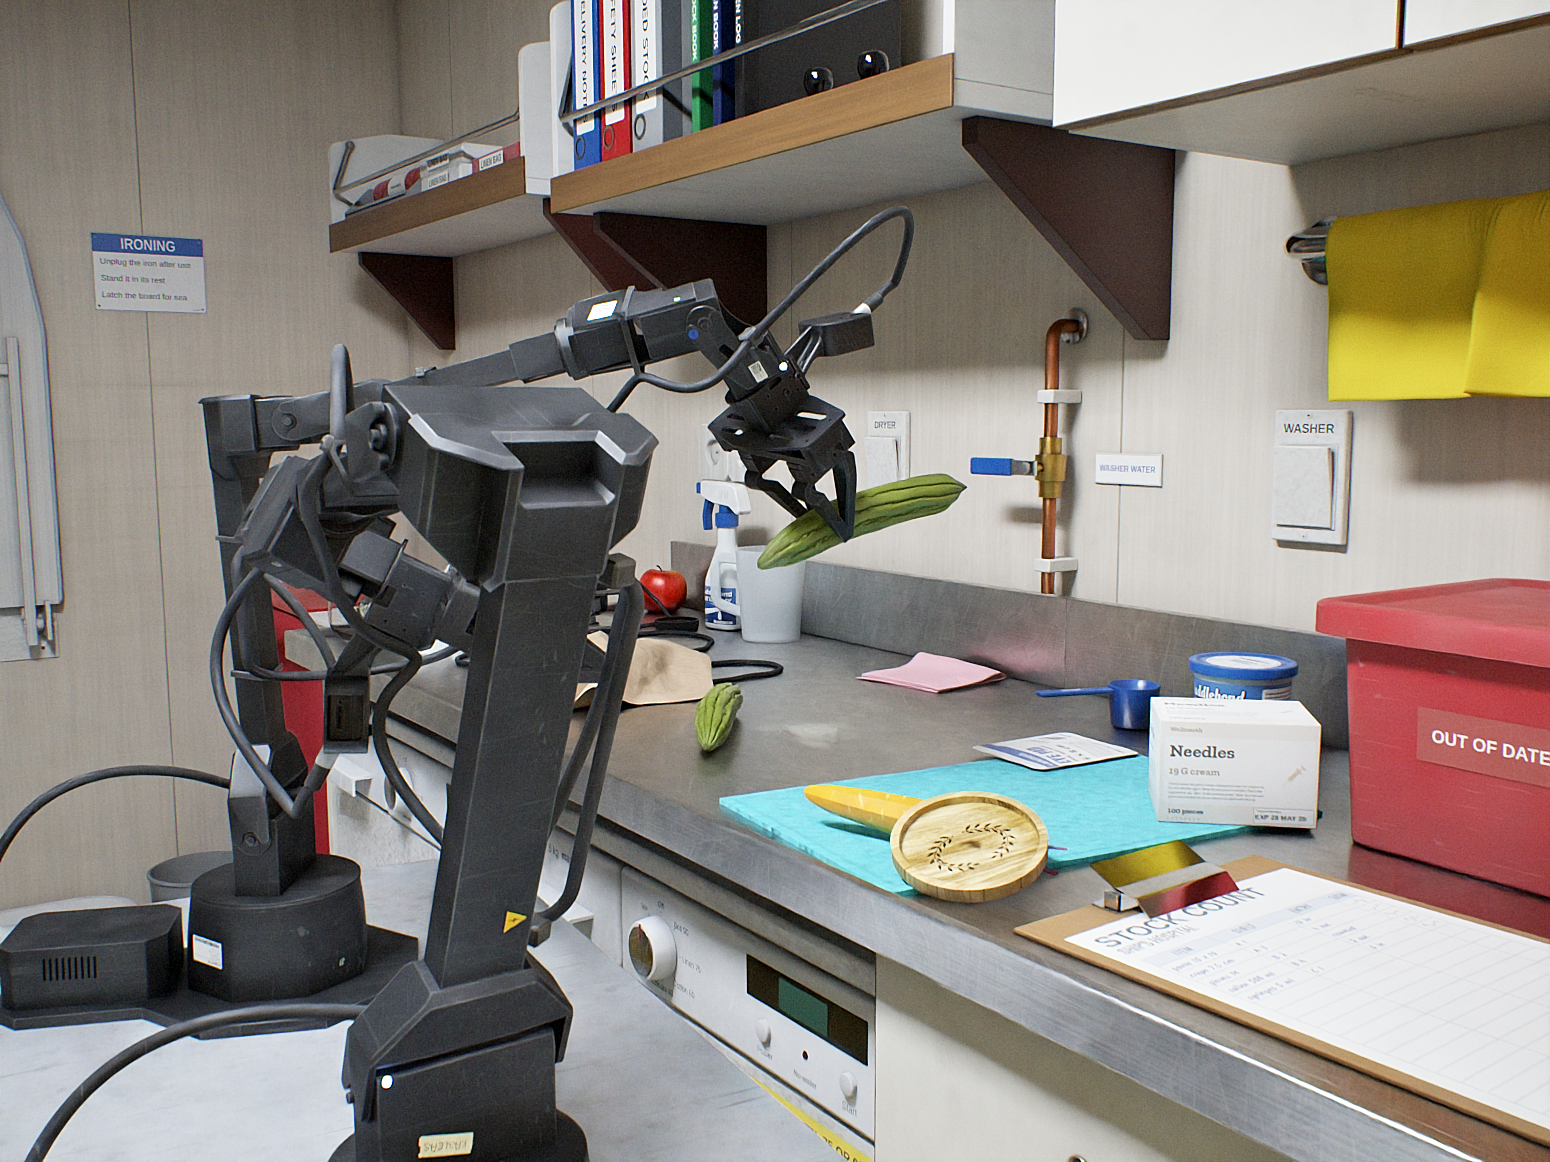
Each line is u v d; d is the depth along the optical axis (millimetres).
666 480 2268
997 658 1625
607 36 1715
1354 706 974
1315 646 1278
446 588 848
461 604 792
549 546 545
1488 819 901
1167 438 1430
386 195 2722
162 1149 849
